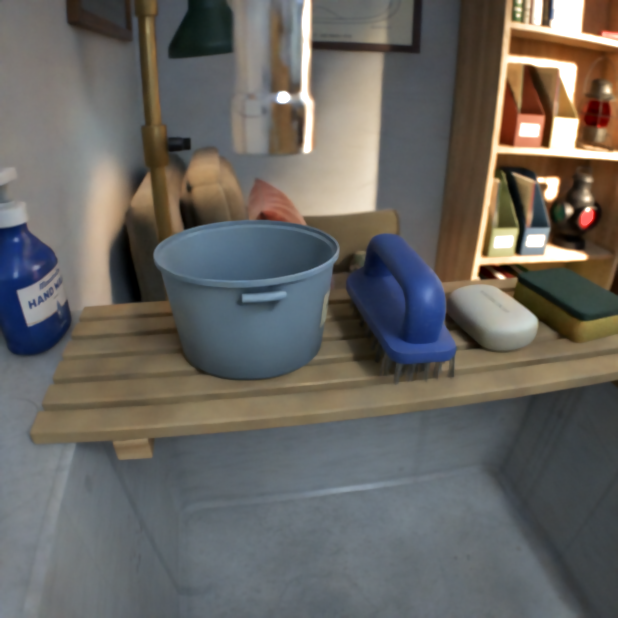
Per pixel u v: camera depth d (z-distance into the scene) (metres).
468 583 0.502
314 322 0.350
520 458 0.617
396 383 0.350
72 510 0.269
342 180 1.670
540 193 1.631
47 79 0.596
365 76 1.504
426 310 0.318
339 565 0.532
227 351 0.334
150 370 0.361
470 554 0.540
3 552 0.217
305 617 0.468
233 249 0.415
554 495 0.541
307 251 0.400
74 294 0.710
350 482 0.641
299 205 1.689
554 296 0.414
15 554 0.218
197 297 0.314
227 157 1.563
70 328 0.438
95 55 0.859
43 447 0.295
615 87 1.545
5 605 0.188
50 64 0.604
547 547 0.538
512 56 1.518
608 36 1.307
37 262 0.377
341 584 0.508
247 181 1.615
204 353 0.343
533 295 0.440
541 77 1.427
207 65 1.406
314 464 0.614
